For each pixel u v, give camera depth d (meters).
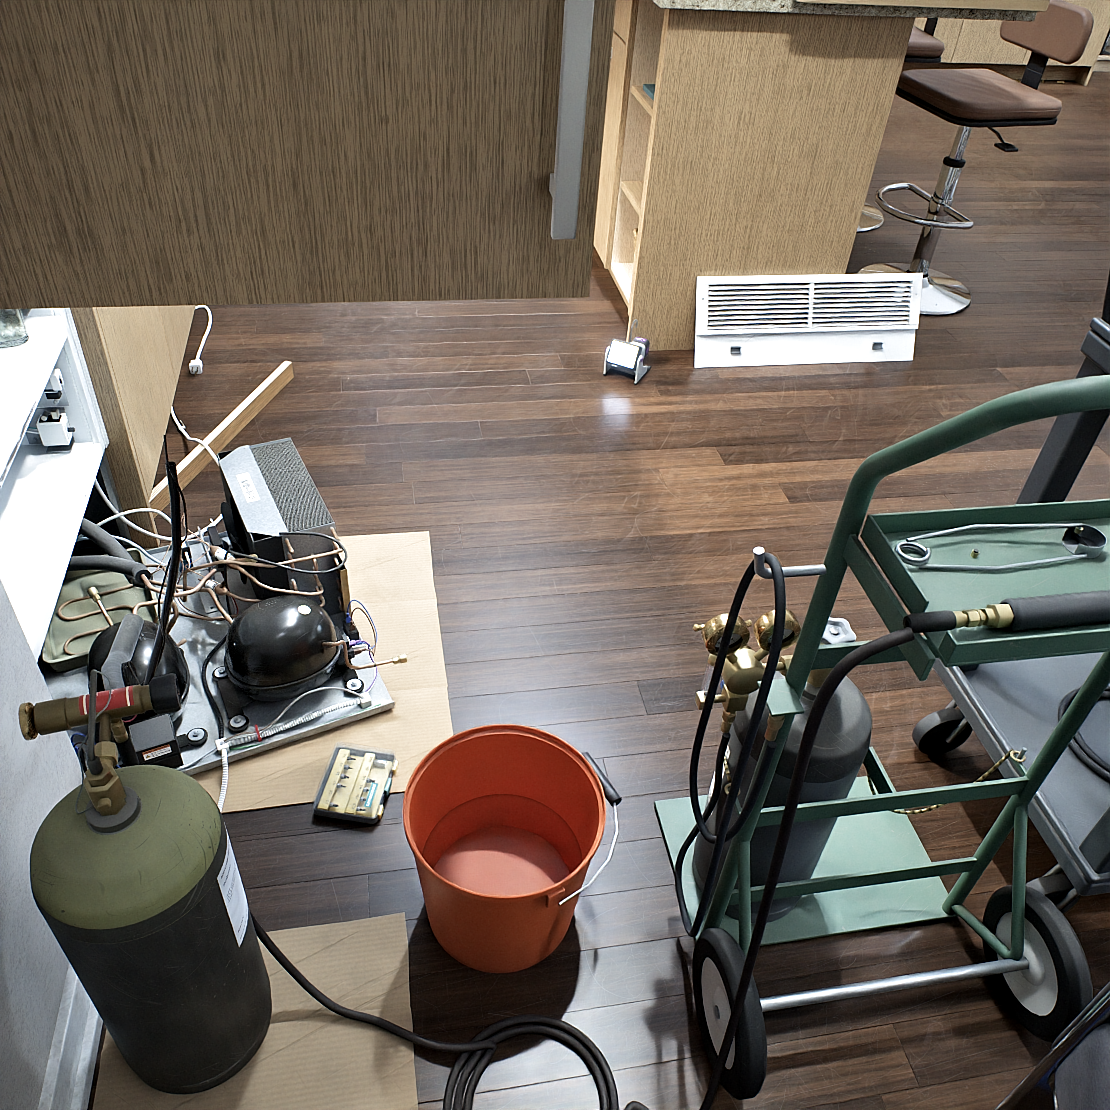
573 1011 1.299
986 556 0.836
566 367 2.648
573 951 1.363
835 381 2.685
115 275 0.920
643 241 2.528
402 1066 1.227
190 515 2.052
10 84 0.801
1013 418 0.623
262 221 0.912
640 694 1.744
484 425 2.396
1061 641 0.738
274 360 2.575
